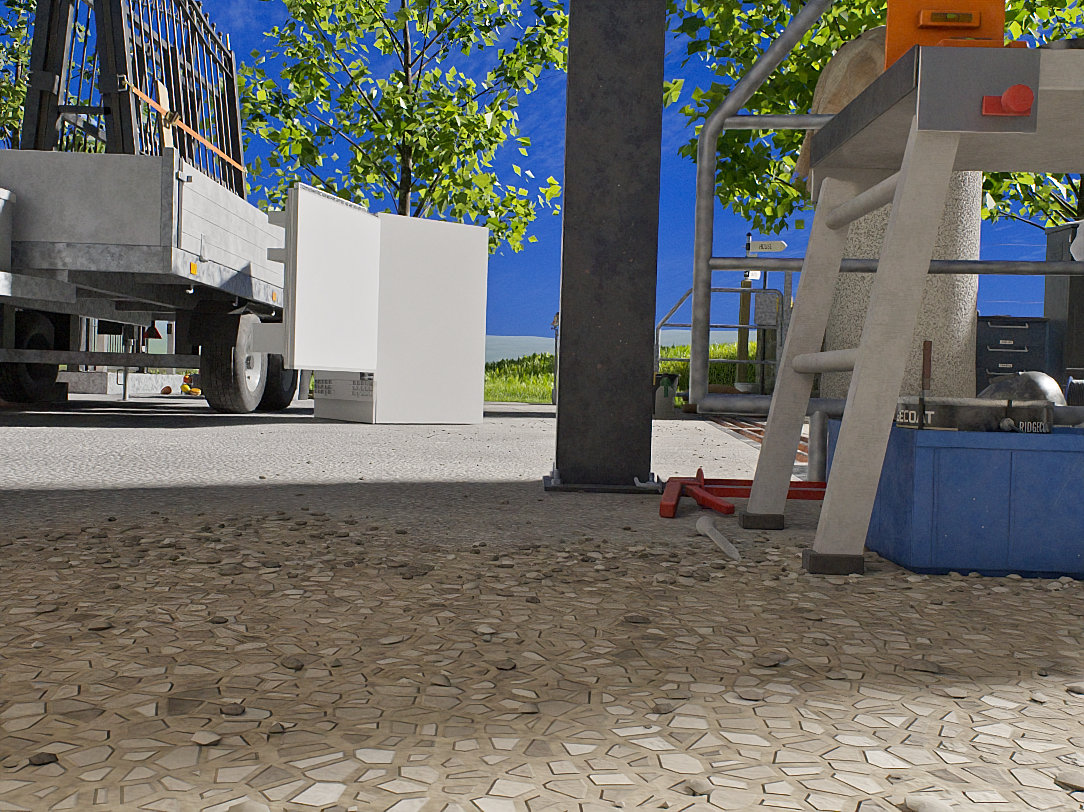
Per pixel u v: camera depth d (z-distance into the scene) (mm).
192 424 3466
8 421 3308
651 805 411
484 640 659
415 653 627
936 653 671
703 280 1753
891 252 945
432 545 1044
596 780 435
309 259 3367
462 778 432
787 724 516
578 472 1669
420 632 680
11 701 520
